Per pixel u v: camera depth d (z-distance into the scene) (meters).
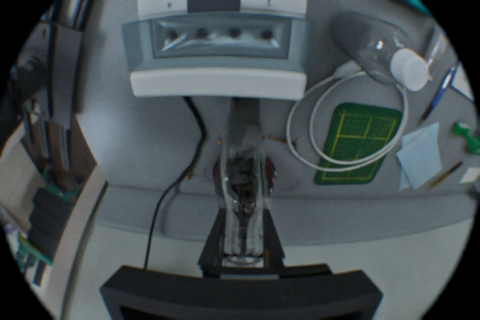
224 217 0.147
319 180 0.390
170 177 0.410
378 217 0.393
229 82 0.167
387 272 0.317
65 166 0.387
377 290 0.053
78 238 0.344
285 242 0.366
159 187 0.435
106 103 0.295
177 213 0.405
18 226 1.324
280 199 0.434
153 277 0.067
